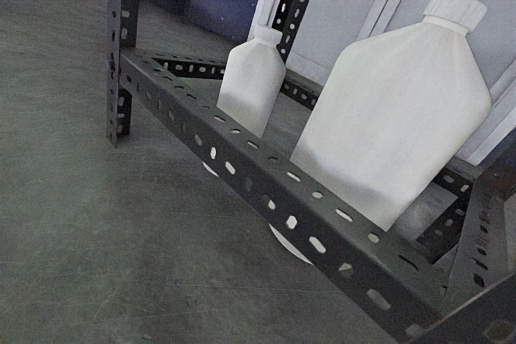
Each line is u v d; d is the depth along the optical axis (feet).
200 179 1.384
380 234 0.630
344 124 0.868
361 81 0.807
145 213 1.078
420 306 0.503
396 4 3.715
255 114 1.248
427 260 1.444
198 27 5.808
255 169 0.720
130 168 1.275
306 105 1.858
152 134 1.592
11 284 0.718
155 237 0.999
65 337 0.663
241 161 0.750
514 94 3.172
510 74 3.194
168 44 3.607
